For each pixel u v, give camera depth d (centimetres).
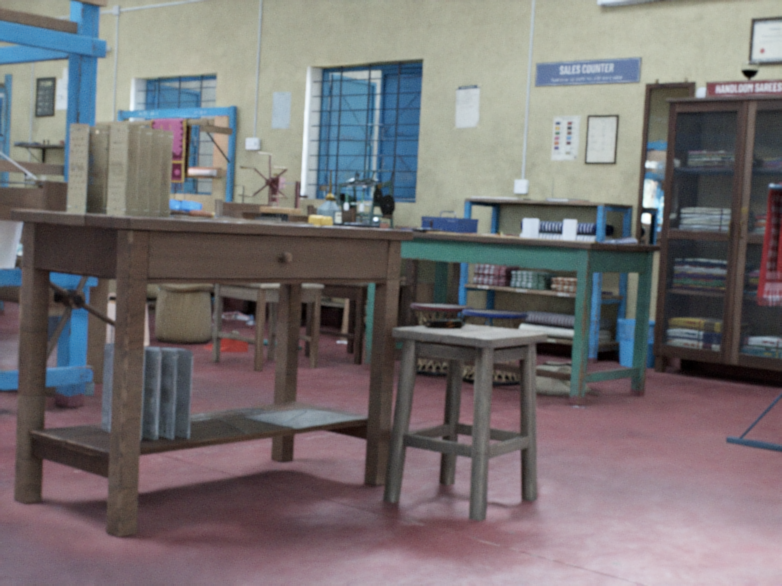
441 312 676.2
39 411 315.0
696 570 286.1
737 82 666.6
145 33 1081.2
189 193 1074.0
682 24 731.9
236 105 1001.1
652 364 725.9
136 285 284.8
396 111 895.2
